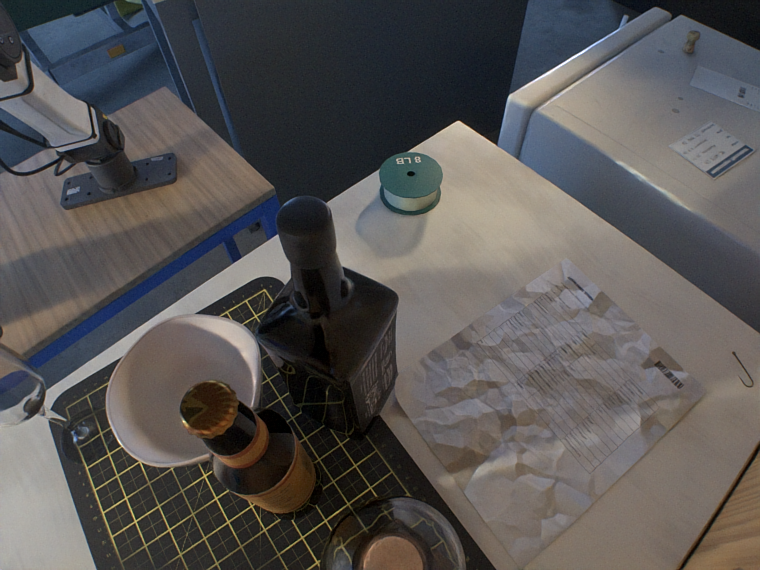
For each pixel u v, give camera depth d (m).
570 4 2.659
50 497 0.433
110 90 2.301
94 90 2.310
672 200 0.671
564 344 0.510
